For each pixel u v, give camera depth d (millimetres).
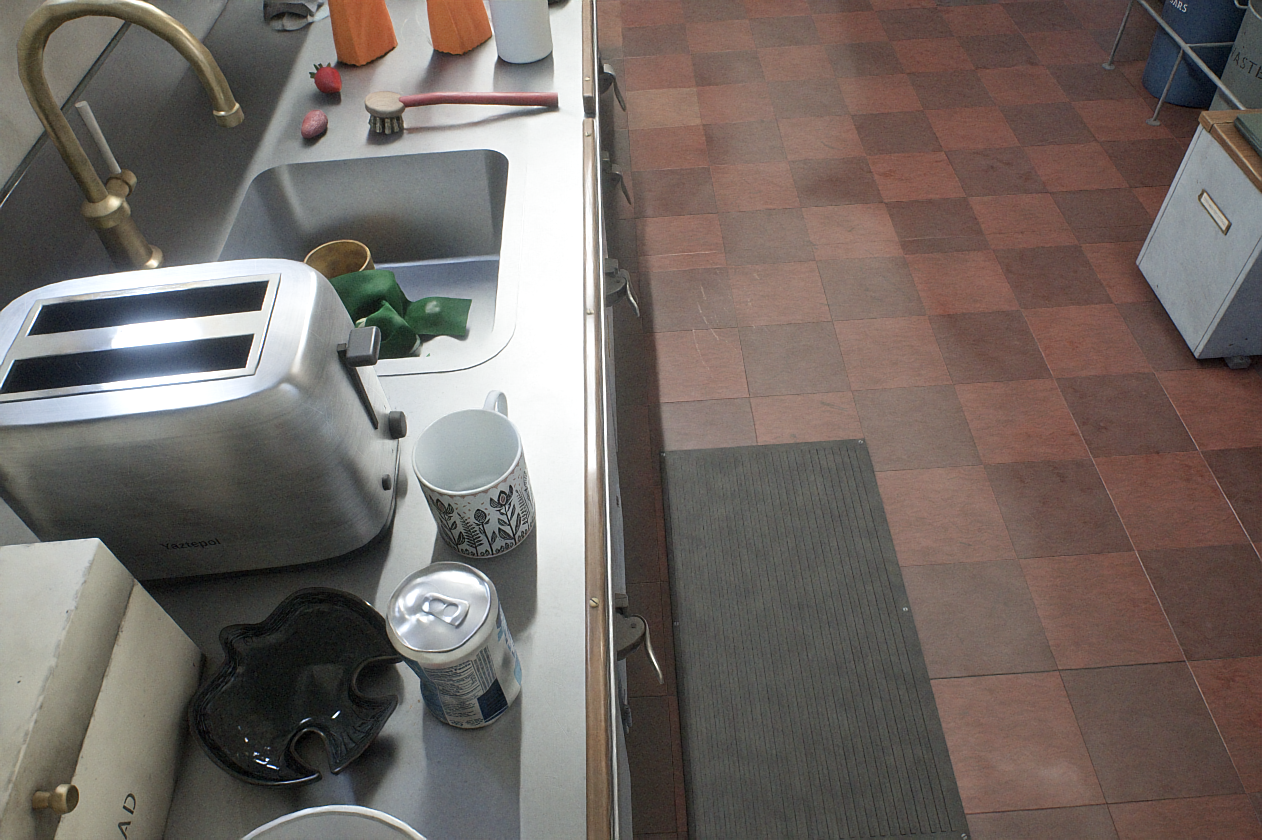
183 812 581
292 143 1116
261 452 589
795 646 1595
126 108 1105
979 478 1816
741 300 2207
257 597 686
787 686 1545
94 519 622
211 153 1113
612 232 2414
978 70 2868
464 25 1219
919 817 1390
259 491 616
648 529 1782
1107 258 2234
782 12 3205
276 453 594
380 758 598
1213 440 1843
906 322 2124
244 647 647
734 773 1453
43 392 574
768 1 3269
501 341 855
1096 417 1901
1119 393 1942
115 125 1079
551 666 635
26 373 607
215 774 596
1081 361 2010
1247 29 2225
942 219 2372
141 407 562
